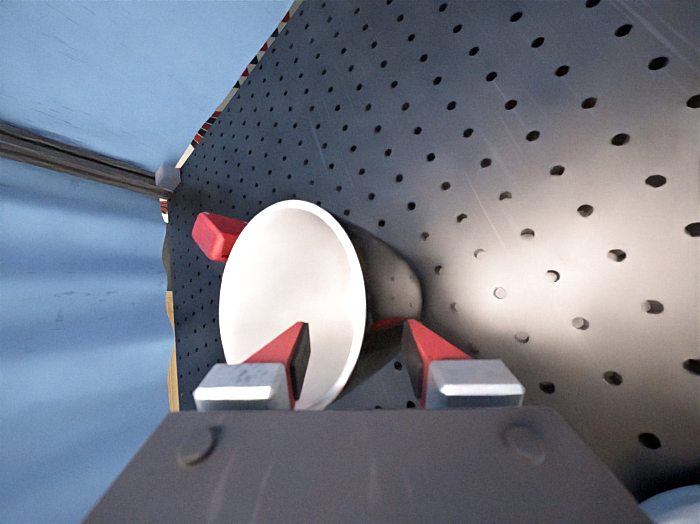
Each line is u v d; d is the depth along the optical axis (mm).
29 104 302
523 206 137
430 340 87
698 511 83
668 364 102
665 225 107
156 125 372
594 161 122
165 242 2288
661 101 111
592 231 120
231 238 217
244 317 127
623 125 118
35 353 267
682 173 106
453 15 172
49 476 250
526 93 142
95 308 333
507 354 134
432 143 171
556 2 138
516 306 134
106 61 290
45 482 246
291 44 280
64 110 318
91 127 345
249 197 295
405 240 175
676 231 105
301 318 154
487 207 147
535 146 137
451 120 165
